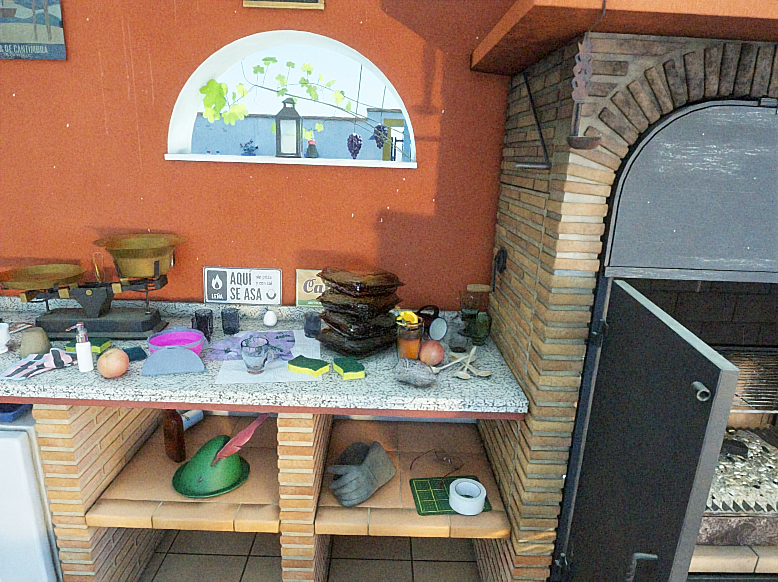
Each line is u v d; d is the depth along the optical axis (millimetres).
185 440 1814
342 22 1621
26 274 1679
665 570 772
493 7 1611
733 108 1064
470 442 1873
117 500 1489
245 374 1411
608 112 1082
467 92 1681
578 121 1037
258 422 1574
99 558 1512
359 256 1834
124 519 1426
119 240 1677
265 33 1640
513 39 1198
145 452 1732
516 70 1552
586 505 1216
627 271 1162
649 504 852
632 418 963
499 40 1230
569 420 1296
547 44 1198
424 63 1656
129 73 1659
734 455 1651
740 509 1433
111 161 1737
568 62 1136
